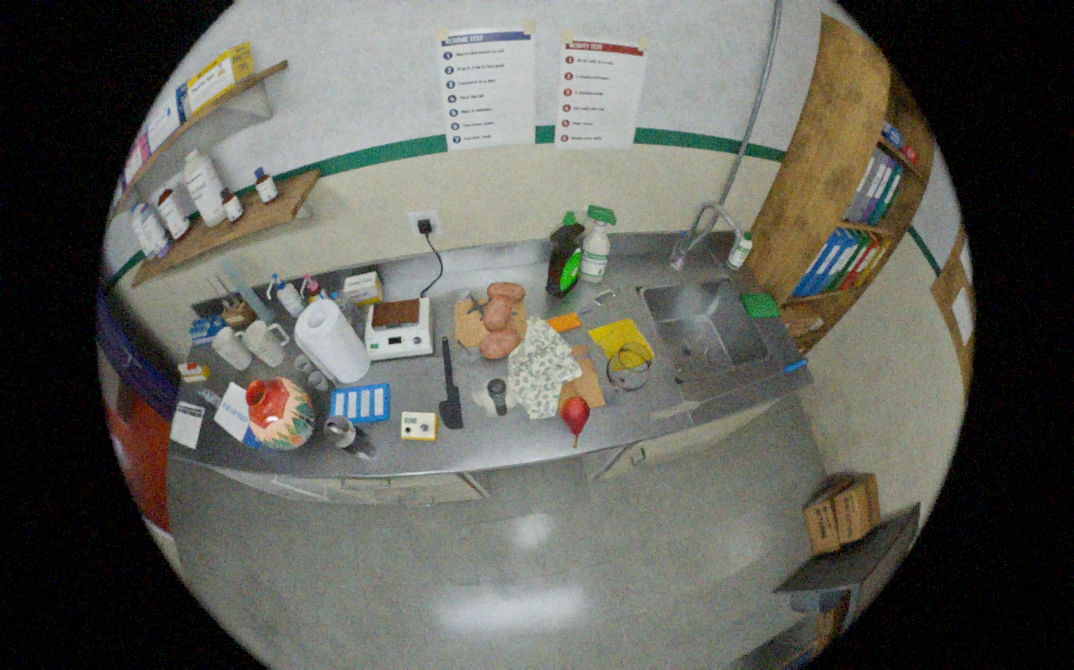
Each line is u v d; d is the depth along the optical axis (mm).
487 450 697
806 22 385
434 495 1080
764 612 921
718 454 1515
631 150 783
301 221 755
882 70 229
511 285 894
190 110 279
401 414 739
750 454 1499
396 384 786
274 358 774
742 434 1574
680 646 901
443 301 950
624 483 1452
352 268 917
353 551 1181
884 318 992
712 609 1007
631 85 628
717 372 818
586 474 1455
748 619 920
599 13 480
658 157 807
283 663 542
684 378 809
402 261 940
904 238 784
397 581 1121
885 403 969
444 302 948
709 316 1150
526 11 467
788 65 538
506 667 884
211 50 241
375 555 1186
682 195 925
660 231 1030
